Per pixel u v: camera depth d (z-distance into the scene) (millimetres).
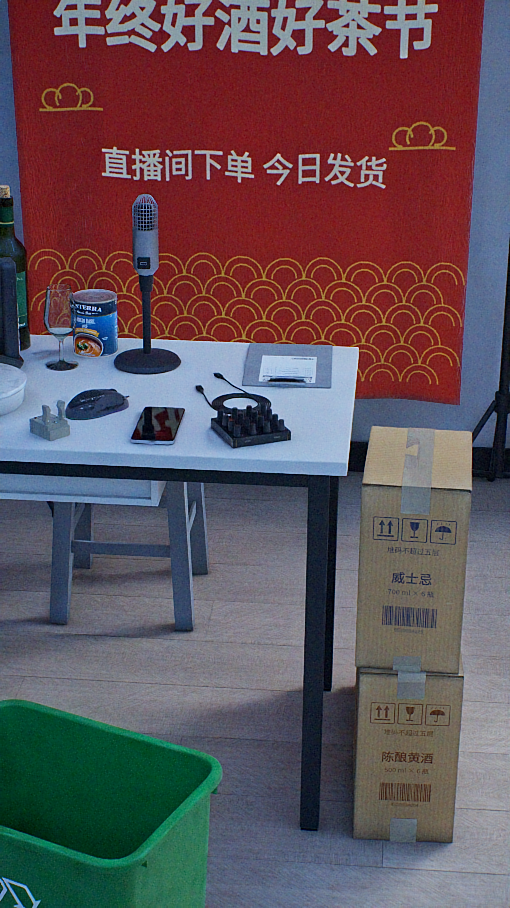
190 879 2306
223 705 3413
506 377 4134
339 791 3125
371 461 2818
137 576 3963
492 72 4137
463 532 2740
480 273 4338
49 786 2478
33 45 3925
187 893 2307
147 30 3888
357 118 3914
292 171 3985
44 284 4159
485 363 4432
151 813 2399
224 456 2707
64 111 3983
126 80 3933
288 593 3888
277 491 4445
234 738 3296
